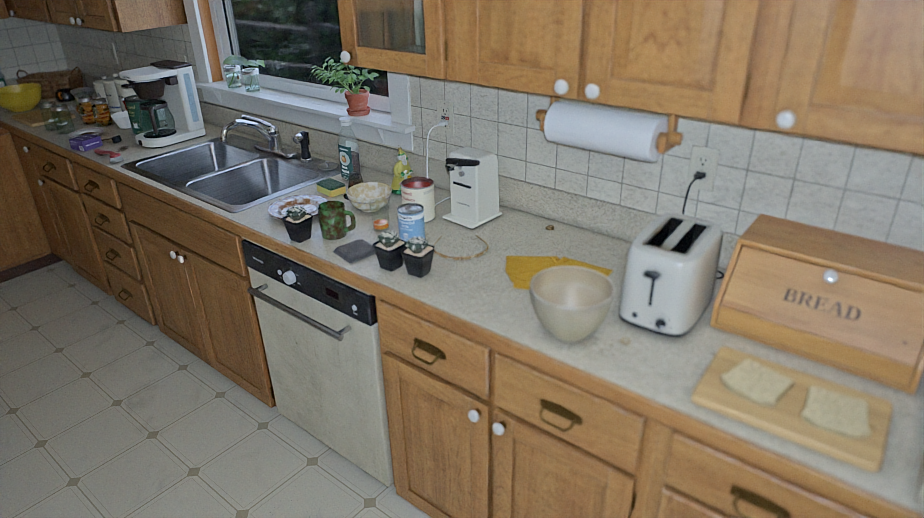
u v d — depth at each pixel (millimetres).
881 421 1106
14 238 3482
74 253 3318
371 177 2326
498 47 1469
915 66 981
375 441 1986
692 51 1194
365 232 1904
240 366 2449
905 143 1028
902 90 1004
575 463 1427
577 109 1524
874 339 1217
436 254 1764
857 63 1030
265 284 2047
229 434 2435
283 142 2717
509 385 1470
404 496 1998
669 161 1649
